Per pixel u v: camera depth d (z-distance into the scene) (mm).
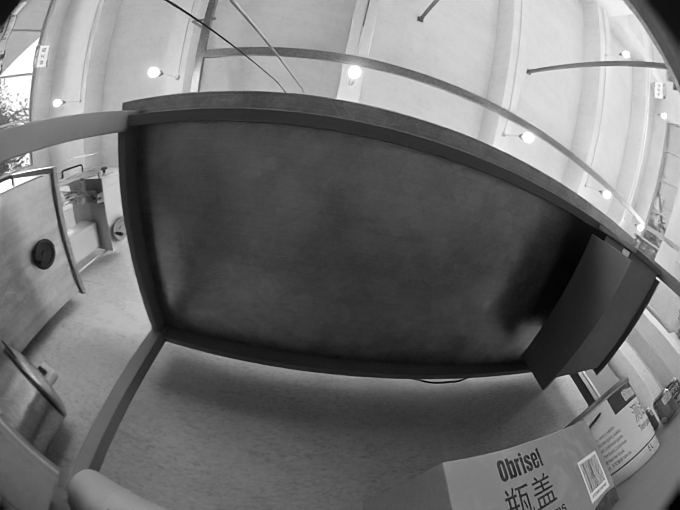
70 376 440
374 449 556
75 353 515
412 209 481
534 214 474
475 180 445
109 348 601
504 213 477
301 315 616
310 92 2587
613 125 2194
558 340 524
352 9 1982
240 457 472
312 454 522
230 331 650
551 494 111
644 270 341
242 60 2310
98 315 694
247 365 733
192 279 564
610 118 2143
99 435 291
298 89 2562
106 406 357
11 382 155
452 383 790
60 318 590
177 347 714
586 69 1762
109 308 746
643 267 336
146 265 527
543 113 2454
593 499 82
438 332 653
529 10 1547
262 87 2525
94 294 774
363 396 712
